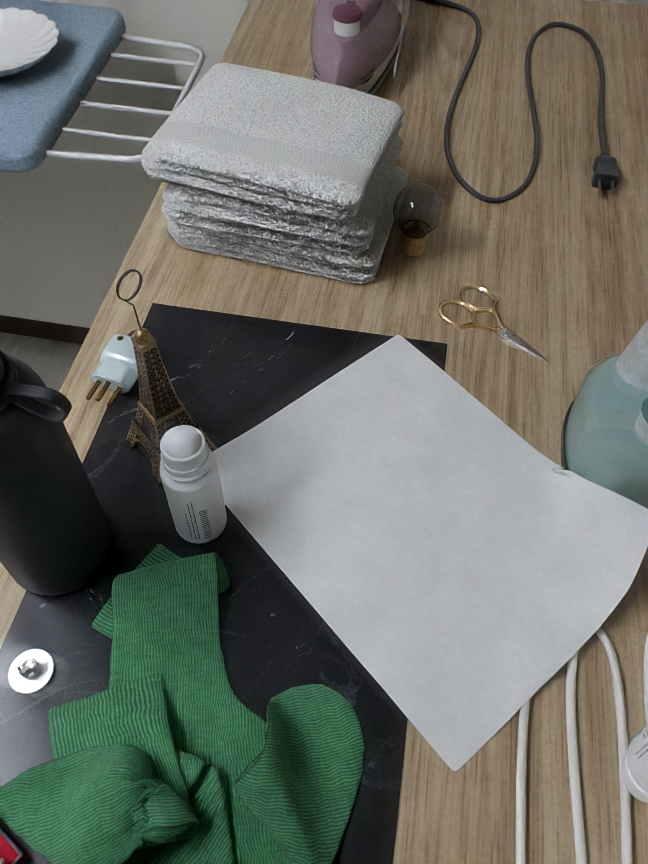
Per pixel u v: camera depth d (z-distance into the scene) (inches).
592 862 16.45
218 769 17.30
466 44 36.77
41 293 66.84
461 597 19.96
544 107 33.62
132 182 54.98
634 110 33.49
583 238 28.48
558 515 21.26
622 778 16.94
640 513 19.11
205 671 18.60
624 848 16.44
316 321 25.87
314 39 32.96
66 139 53.01
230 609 19.71
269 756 16.11
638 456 19.51
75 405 23.67
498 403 23.82
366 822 16.82
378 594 19.95
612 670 18.72
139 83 39.00
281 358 24.83
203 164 24.63
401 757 17.61
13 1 42.20
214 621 19.22
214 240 27.35
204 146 24.87
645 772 15.43
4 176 56.78
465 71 34.94
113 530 21.05
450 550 20.75
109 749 16.80
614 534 19.73
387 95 34.13
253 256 27.39
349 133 25.40
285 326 25.68
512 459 22.55
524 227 28.84
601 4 39.12
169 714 17.98
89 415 23.44
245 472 22.17
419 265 27.56
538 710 18.30
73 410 23.55
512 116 33.20
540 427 23.28
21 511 16.28
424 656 19.00
